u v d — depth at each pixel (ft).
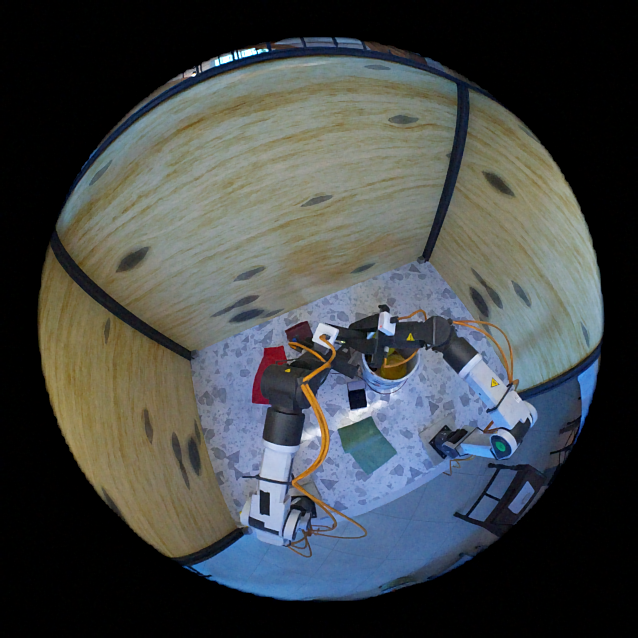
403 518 3.076
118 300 1.540
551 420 3.109
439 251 2.780
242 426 2.316
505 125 0.715
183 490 1.389
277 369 1.007
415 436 2.049
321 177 1.533
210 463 2.090
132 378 1.538
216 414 2.408
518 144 0.760
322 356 1.234
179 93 0.502
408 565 2.207
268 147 1.171
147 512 0.758
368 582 2.019
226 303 2.333
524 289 1.586
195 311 2.209
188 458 1.775
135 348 1.743
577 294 0.854
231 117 0.876
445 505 3.020
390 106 1.076
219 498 1.805
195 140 0.902
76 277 0.978
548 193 0.785
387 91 0.940
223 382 2.604
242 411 2.404
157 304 1.860
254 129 1.017
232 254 1.835
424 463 1.884
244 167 1.232
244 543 2.970
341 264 2.582
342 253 2.422
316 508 1.761
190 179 1.119
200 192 1.238
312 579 2.281
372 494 1.806
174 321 2.173
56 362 0.578
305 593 1.794
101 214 0.865
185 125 0.769
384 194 1.890
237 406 2.439
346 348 1.575
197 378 2.664
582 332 0.834
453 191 1.983
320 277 2.637
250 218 1.613
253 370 2.642
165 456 1.466
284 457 0.868
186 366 2.653
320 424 0.832
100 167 0.551
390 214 2.154
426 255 2.989
